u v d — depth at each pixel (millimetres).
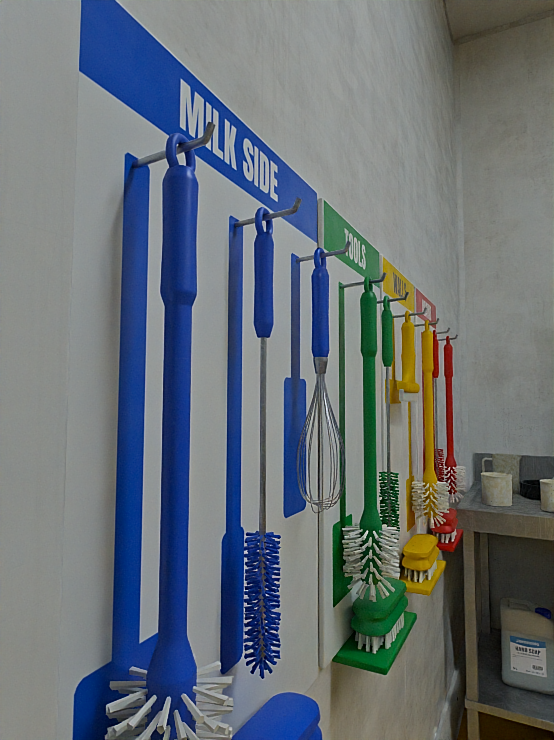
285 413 711
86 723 387
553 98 2386
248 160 637
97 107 415
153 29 500
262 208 579
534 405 2340
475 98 2554
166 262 408
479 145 2530
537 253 2375
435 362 1571
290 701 601
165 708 365
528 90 2440
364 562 833
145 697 413
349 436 952
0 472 134
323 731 830
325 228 872
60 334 153
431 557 1247
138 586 441
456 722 1954
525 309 2384
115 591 417
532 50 2443
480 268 2490
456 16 2457
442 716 1763
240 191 617
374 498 872
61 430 153
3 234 137
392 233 1349
